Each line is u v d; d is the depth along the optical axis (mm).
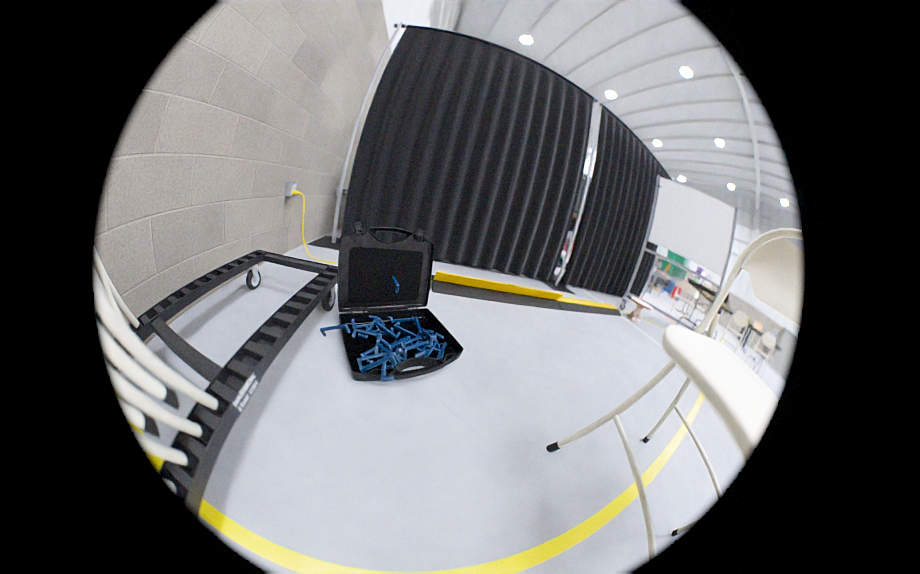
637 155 1628
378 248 737
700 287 1146
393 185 1510
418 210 1660
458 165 1530
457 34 1022
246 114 394
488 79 1267
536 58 5697
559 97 1345
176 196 206
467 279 1232
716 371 69
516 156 1545
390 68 1116
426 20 1976
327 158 1373
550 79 1269
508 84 1320
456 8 2961
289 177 955
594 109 7219
